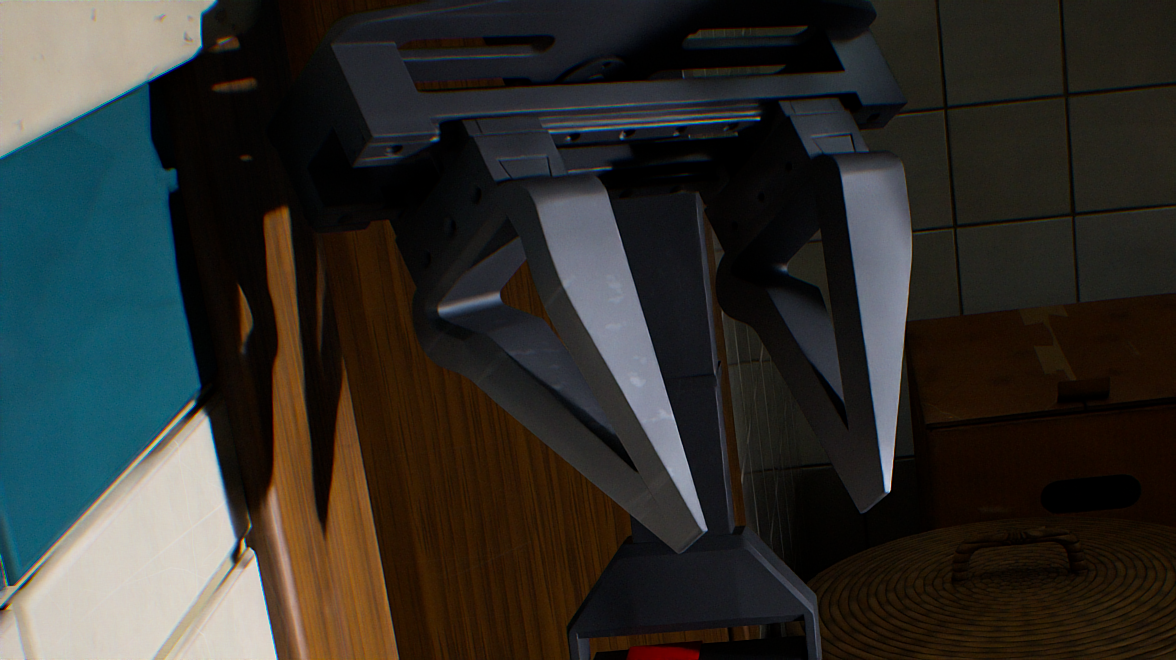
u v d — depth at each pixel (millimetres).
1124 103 2552
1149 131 2562
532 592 1694
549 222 457
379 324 1622
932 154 2583
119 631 417
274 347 512
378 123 454
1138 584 1880
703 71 1800
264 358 503
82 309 413
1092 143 2570
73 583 397
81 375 409
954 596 1896
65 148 411
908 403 2694
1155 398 2140
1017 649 1796
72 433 403
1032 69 2543
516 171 466
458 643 1712
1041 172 2585
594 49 504
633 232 907
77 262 412
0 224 379
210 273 482
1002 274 2631
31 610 378
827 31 543
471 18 470
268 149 521
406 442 1654
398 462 1660
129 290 438
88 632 402
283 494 509
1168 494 2172
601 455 480
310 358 541
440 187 476
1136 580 1887
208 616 470
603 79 516
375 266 1606
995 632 1823
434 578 1694
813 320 536
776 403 2342
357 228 485
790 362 531
